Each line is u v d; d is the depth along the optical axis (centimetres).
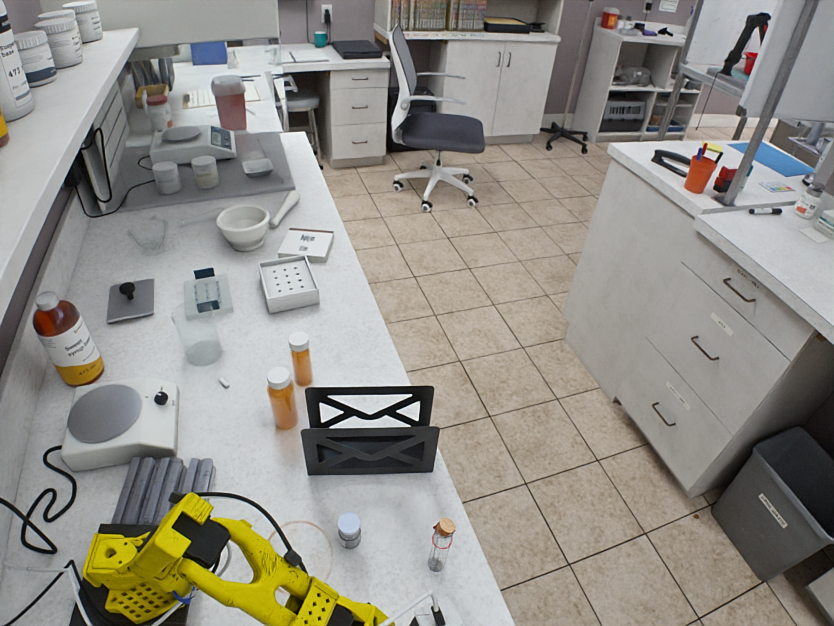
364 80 308.7
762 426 145.1
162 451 68.4
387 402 80.9
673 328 158.2
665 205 158.0
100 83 63.3
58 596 53.7
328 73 301.4
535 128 397.7
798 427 149.8
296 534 63.3
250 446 72.8
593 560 153.0
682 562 152.8
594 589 145.8
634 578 148.7
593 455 183.7
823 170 144.5
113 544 49.5
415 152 379.7
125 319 91.1
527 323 238.0
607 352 201.3
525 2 358.8
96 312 92.0
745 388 134.1
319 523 64.7
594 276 201.4
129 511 60.3
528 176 361.5
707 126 498.6
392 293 248.3
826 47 119.0
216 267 104.9
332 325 93.7
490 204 324.5
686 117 440.1
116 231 113.3
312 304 97.1
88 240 110.0
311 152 151.6
